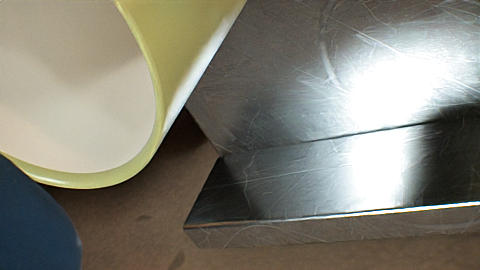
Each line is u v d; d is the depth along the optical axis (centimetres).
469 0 23.7
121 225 42.6
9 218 5.5
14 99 20.6
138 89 20.9
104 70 22.0
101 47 22.8
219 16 16.9
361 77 28.2
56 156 19.4
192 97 32.9
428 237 28.9
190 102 33.2
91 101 21.0
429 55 26.1
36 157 19.5
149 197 43.4
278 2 26.9
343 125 30.6
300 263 31.9
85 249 42.7
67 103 21.0
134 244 40.3
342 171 29.2
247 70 30.3
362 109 29.5
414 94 27.8
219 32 17.4
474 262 26.6
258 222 29.7
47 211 6.0
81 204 47.5
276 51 28.9
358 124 30.2
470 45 25.1
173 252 37.7
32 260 5.4
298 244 33.0
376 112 29.3
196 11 15.2
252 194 31.4
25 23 22.0
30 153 19.5
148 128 18.2
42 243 5.7
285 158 32.2
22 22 22.0
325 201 28.3
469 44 25.1
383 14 25.5
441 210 24.8
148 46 13.6
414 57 26.5
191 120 48.3
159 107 14.8
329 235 28.4
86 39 22.9
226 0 17.1
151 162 46.7
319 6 26.4
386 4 25.2
